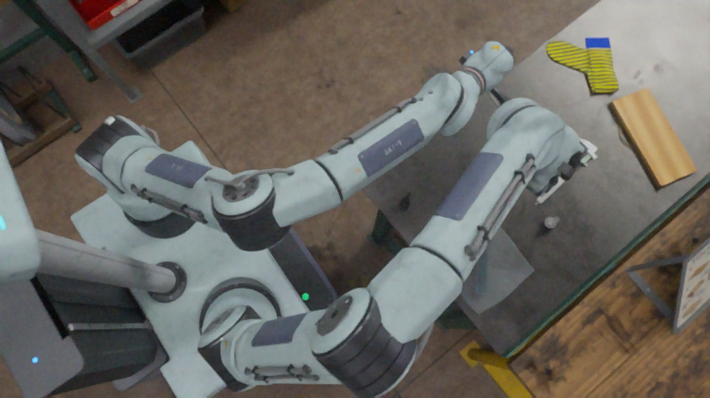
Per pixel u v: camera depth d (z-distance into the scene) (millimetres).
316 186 753
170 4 2473
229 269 1145
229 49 2421
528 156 654
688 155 1443
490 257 1387
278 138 2315
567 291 1367
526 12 2474
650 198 1429
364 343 556
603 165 1452
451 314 1904
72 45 2373
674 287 1351
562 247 1395
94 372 847
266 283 1138
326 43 2430
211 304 1054
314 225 2219
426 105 816
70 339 795
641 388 1290
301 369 636
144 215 1089
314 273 1909
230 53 2416
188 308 1125
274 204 750
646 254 1371
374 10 2474
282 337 683
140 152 911
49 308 1009
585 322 1328
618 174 1446
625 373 1298
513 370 1308
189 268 1146
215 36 2437
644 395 1286
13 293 811
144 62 2403
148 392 2053
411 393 2056
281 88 2374
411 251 598
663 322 1329
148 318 1119
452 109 820
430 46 2429
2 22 2074
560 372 1298
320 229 2215
